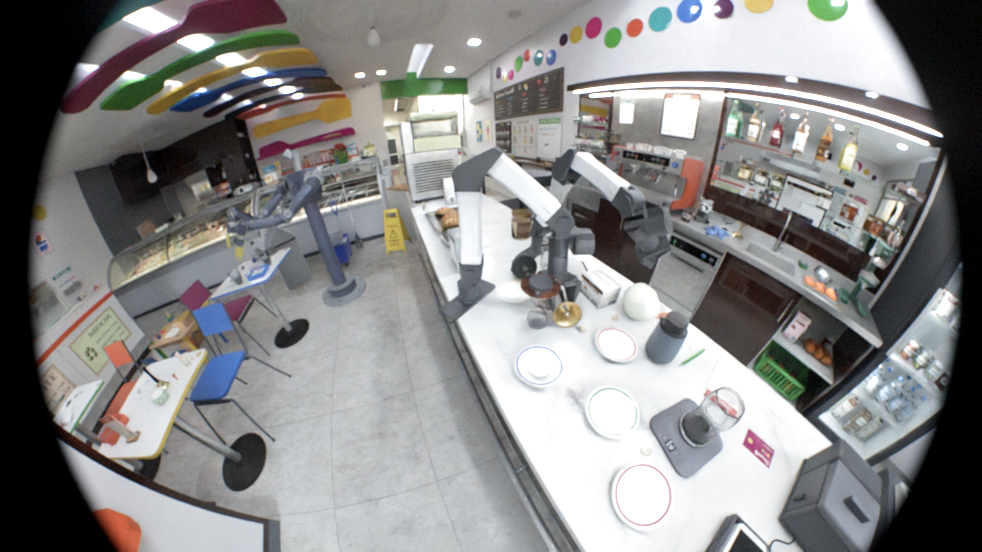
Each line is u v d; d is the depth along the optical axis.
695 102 1.252
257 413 1.020
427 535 0.661
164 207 2.397
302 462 0.847
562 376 0.471
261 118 3.378
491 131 4.834
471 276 0.613
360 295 2.216
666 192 1.604
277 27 1.169
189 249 2.053
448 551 0.607
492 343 0.562
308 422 1.064
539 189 0.490
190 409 0.837
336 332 1.764
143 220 1.805
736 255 1.032
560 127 2.881
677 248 1.478
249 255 2.513
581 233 0.548
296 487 0.720
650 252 0.557
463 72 4.617
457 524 0.716
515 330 0.597
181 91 0.948
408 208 3.115
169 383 0.421
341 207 3.063
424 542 0.632
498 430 1.136
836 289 0.553
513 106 3.701
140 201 1.680
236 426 0.890
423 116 1.398
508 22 2.243
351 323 1.867
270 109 3.192
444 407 1.258
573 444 0.343
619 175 1.979
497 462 0.982
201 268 2.106
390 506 0.756
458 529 0.696
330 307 2.052
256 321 1.813
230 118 2.469
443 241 1.028
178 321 0.964
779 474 0.173
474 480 0.902
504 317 0.640
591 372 0.472
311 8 1.129
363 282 2.347
